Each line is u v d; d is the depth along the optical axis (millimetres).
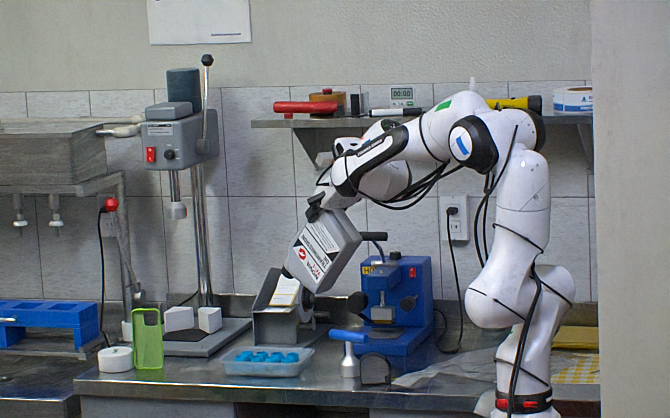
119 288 4710
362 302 4229
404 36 4311
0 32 4681
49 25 4629
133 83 4579
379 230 4430
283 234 4520
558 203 4263
